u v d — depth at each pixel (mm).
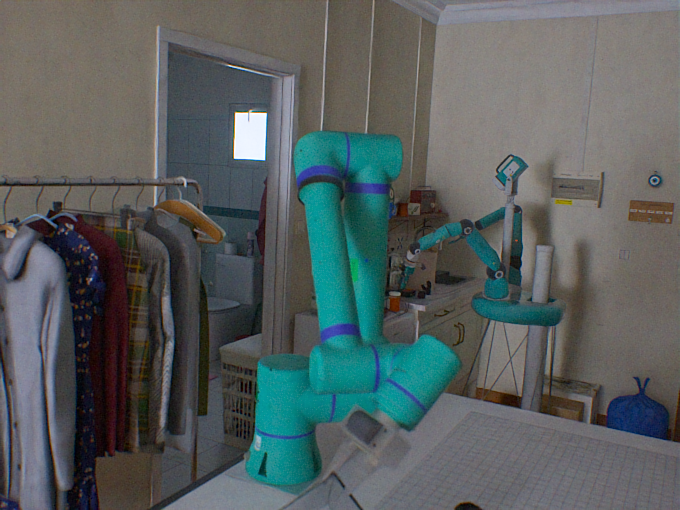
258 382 1678
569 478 1781
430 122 4960
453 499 1635
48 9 2155
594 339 4517
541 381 3824
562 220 4550
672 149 4178
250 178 5836
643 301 4342
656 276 4290
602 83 4345
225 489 1627
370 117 4144
